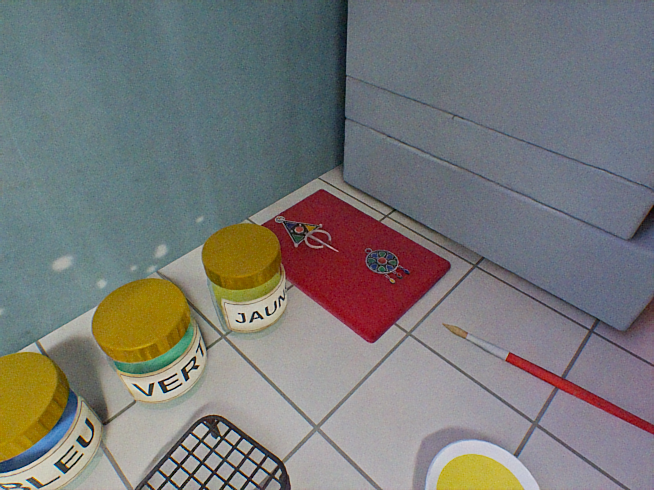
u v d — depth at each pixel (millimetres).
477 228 356
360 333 316
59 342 318
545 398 287
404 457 259
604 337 323
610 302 305
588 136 261
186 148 338
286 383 295
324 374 300
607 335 325
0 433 198
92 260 325
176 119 320
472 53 285
